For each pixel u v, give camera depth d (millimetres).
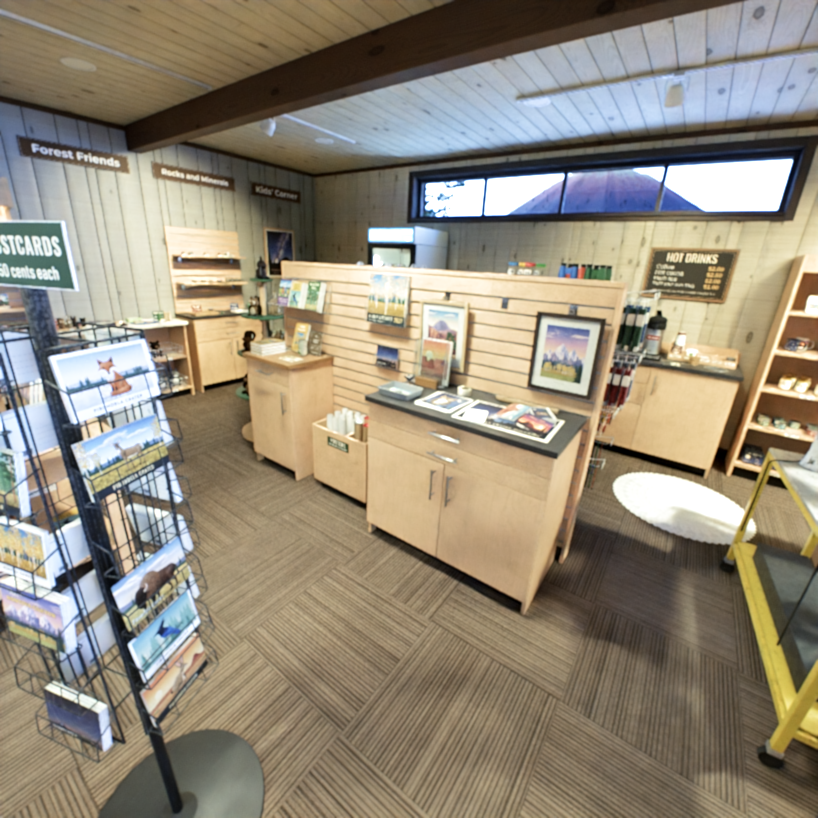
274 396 2806
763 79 2281
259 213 5158
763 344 3273
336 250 5810
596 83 2489
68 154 3509
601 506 2808
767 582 1781
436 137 3763
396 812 1175
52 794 1161
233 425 3831
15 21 2046
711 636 1815
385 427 2094
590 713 1473
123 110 3368
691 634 1822
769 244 3099
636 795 1236
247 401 4477
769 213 3032
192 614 892
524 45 1711
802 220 2954
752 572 1920
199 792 1172
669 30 1889
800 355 2877
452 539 2013
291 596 1931
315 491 2817
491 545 1876
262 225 5233
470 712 1461
